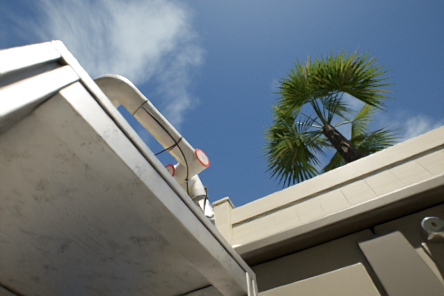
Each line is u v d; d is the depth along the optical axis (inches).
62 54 8.66
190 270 15.57
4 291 16.21
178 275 15.85
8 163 11.00
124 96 29.93
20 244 14.02
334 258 17.80
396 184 50.87
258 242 20.87
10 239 13.78
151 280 16.12
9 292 16.44
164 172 11.69
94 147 8.92
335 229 18.79
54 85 7.64
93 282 16.18
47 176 11.42
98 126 8.86
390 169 54.56
